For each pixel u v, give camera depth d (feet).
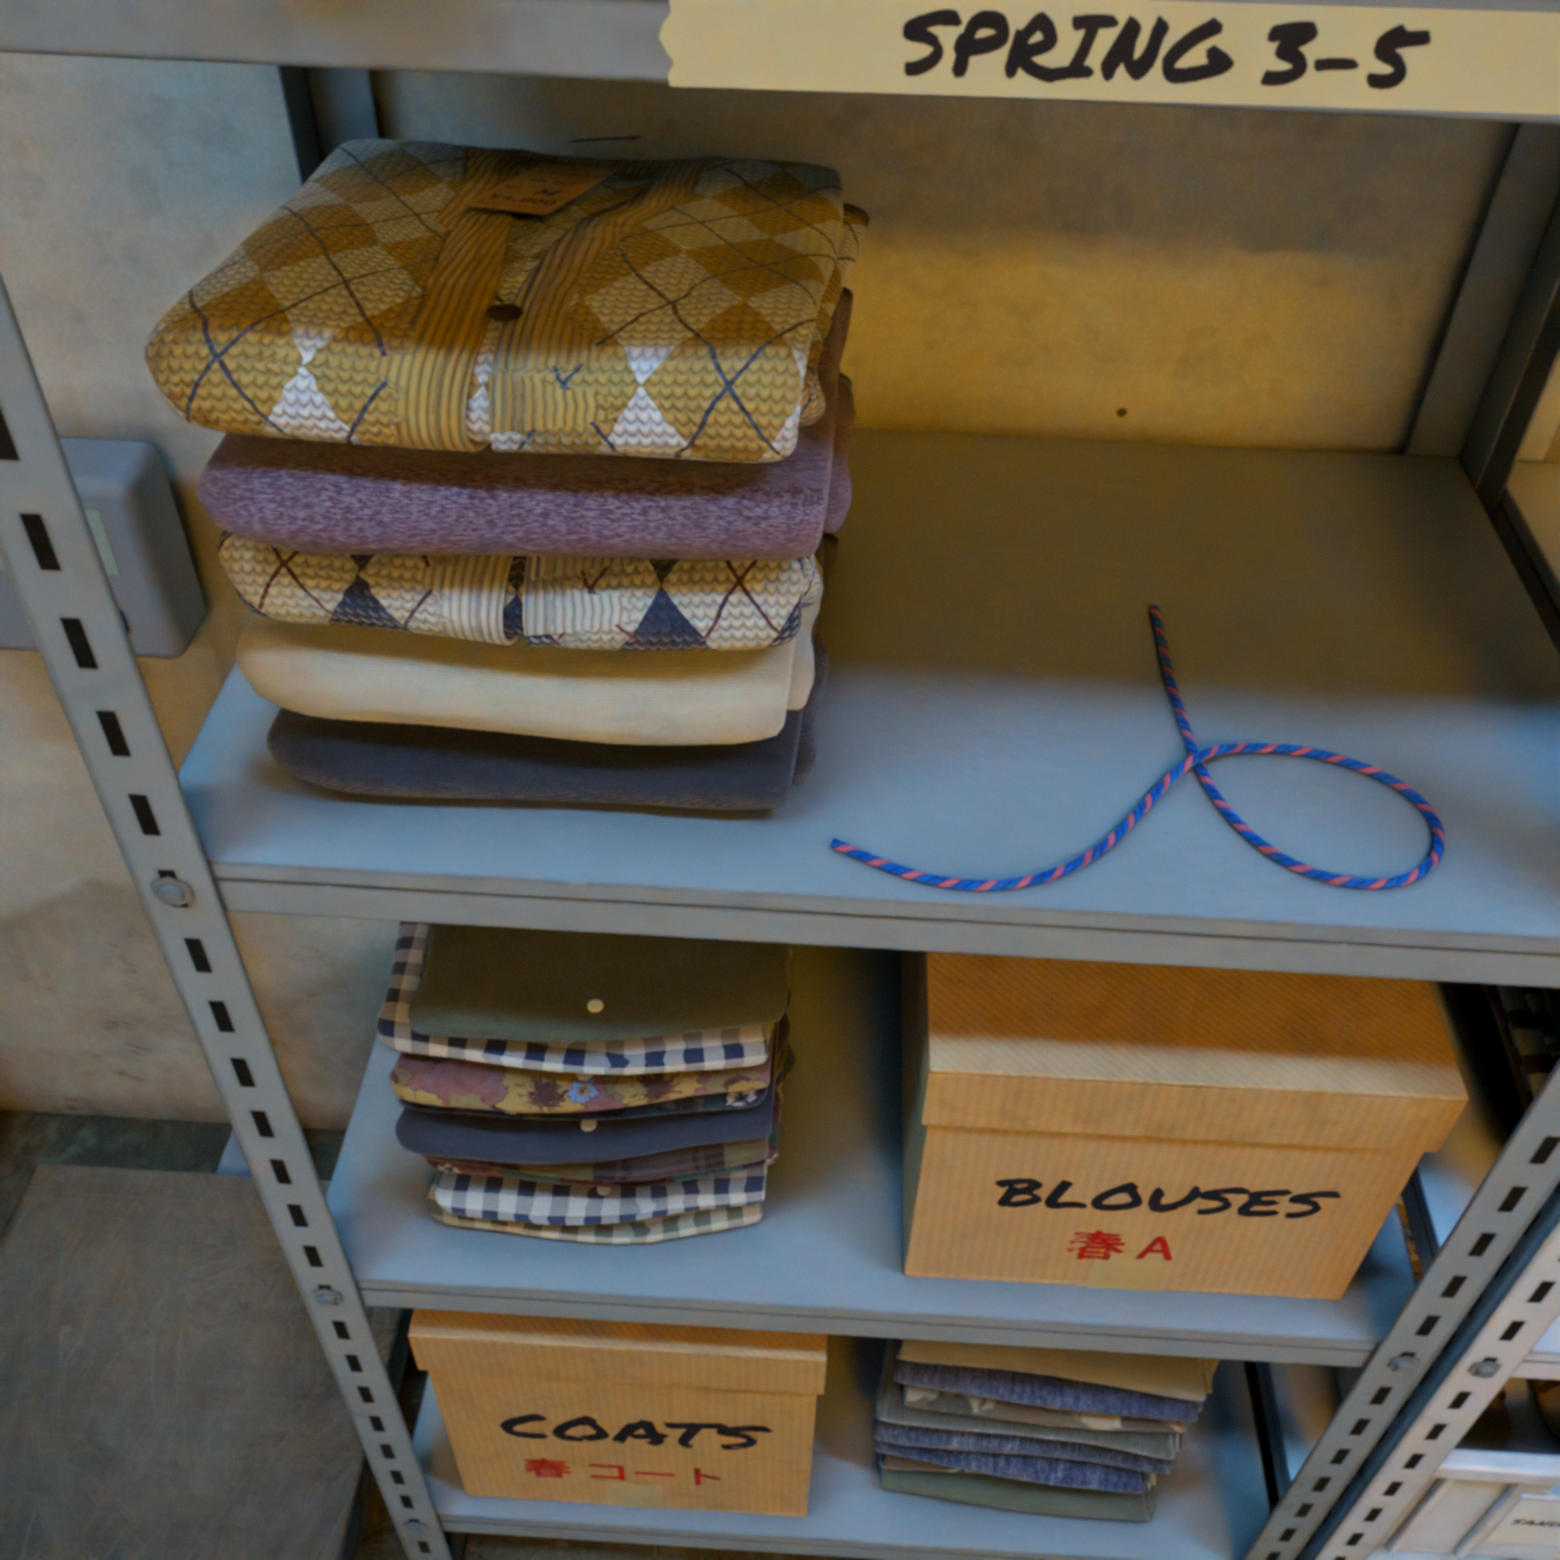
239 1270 4.819
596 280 2.001
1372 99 1.472
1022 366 3.284
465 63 1.495
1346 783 2.535
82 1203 4.977
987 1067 2.731
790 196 2.383
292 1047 5.172
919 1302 3.230
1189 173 2.980
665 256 2.062
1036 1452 3.962
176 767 4.268
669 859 2.364
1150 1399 3.729
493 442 1.904
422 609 2.119
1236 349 3.230
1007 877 2.355
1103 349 3.246
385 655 2.243
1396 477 3.252
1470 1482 3.796
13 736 4.217
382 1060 3.650
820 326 2.048
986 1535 4.134
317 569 2.117
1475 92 1.463
